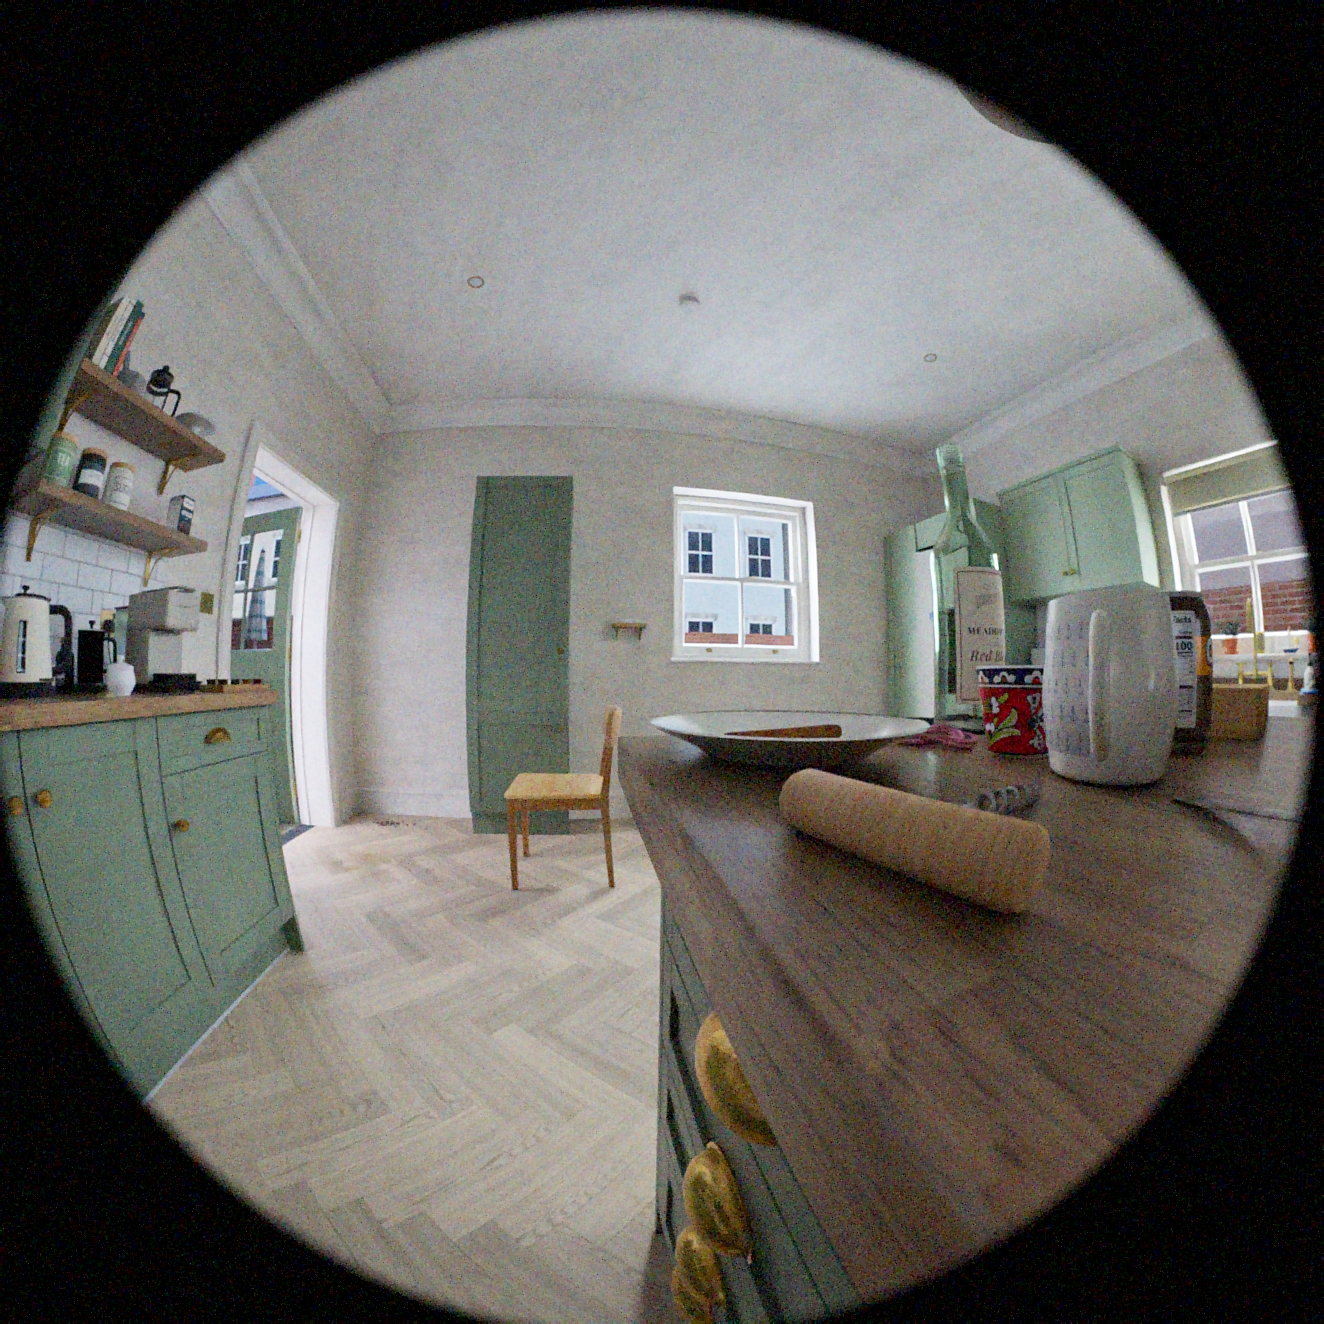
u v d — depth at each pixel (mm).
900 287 1549
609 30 411
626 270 1667
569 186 1128
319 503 2315
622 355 2385
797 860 125
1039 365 1759
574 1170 545
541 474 2971
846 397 2673
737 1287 109
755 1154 142
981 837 82
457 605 2888
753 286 1744
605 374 2584
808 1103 52
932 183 870
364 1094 627
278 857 1094
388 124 620
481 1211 405
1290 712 511
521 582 2590
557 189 1138
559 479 2613
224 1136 323
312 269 1224
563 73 577
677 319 2047
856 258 1430
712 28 398
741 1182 165
